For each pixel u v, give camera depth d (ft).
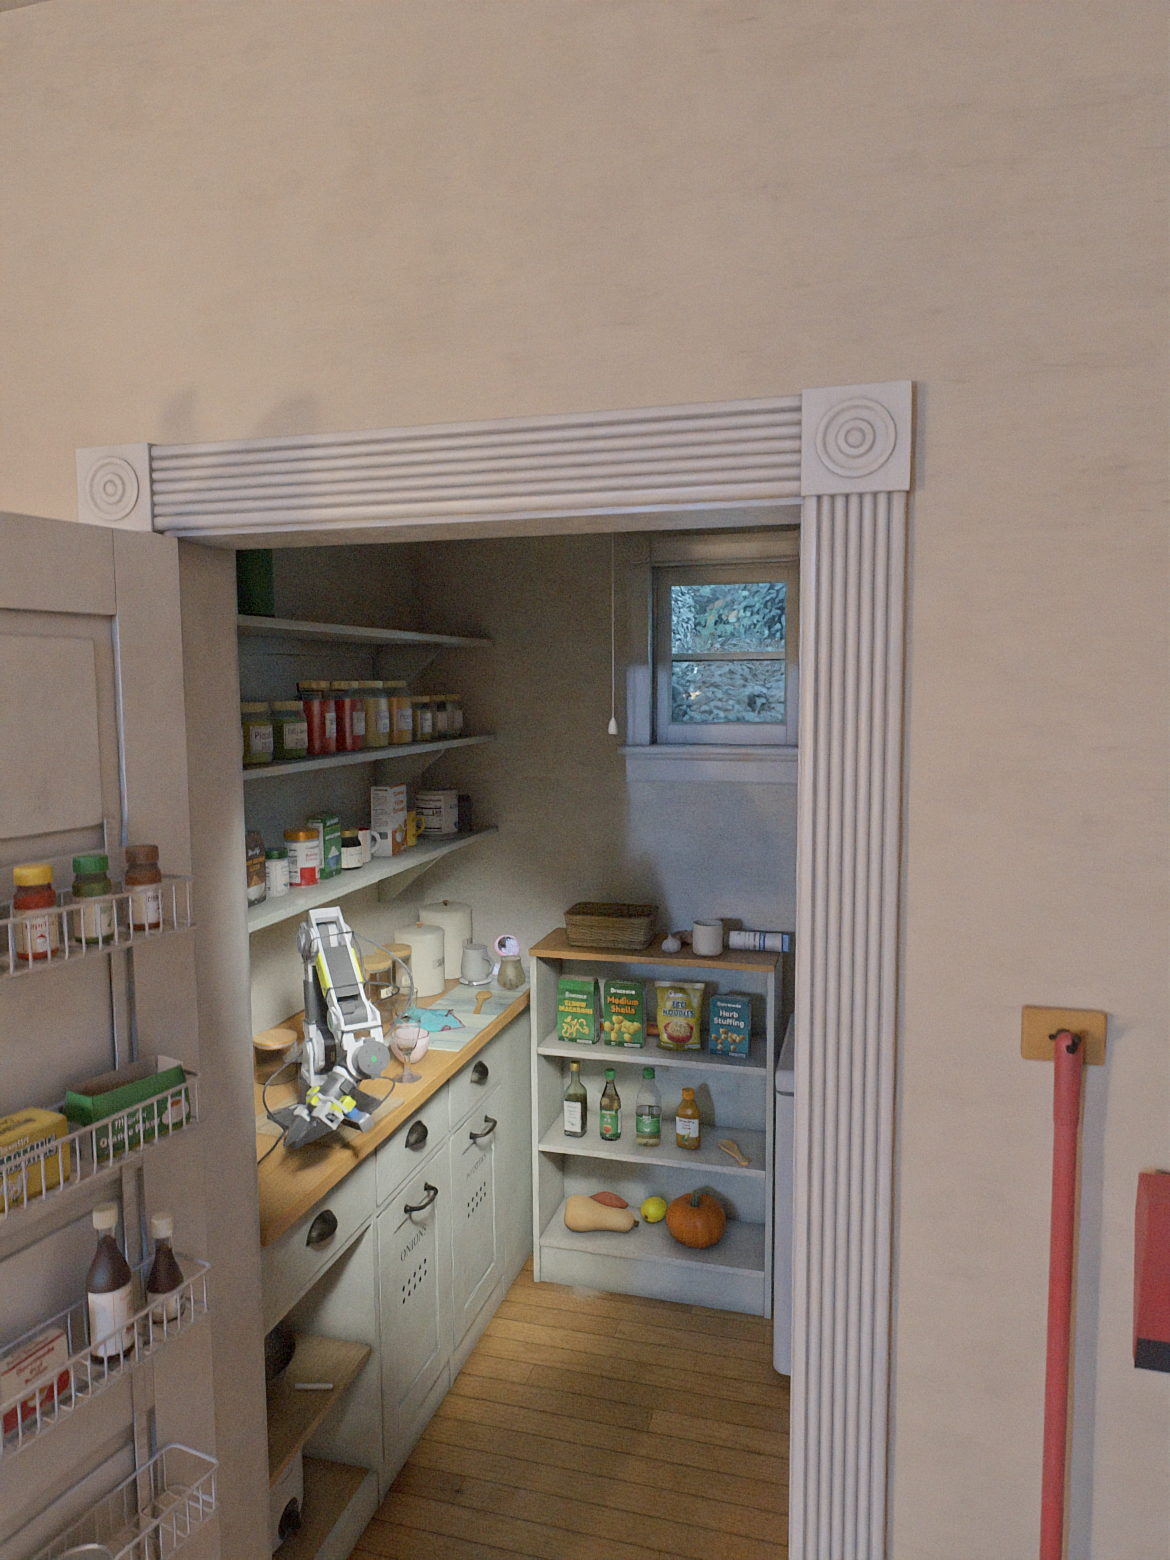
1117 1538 3.936
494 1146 9.688
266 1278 6.037
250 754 7.031
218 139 4.427
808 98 3.774
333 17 4.238
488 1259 9.663
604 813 10.720
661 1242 10.223
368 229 4.280
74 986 4.198
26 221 4.724
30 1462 4.073
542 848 10.941
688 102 3.890
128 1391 4.491
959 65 3.631
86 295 4.673
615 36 3.940
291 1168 6.510
